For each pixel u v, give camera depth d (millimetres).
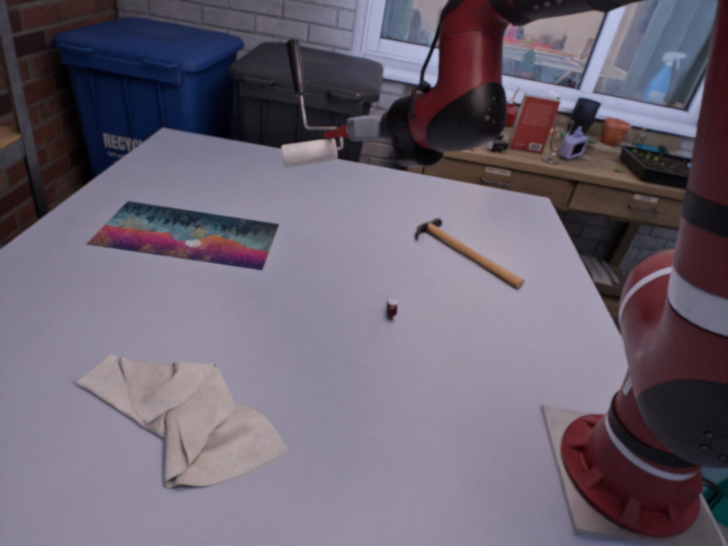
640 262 596
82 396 730
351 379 846
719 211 336
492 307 1087
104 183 1262
